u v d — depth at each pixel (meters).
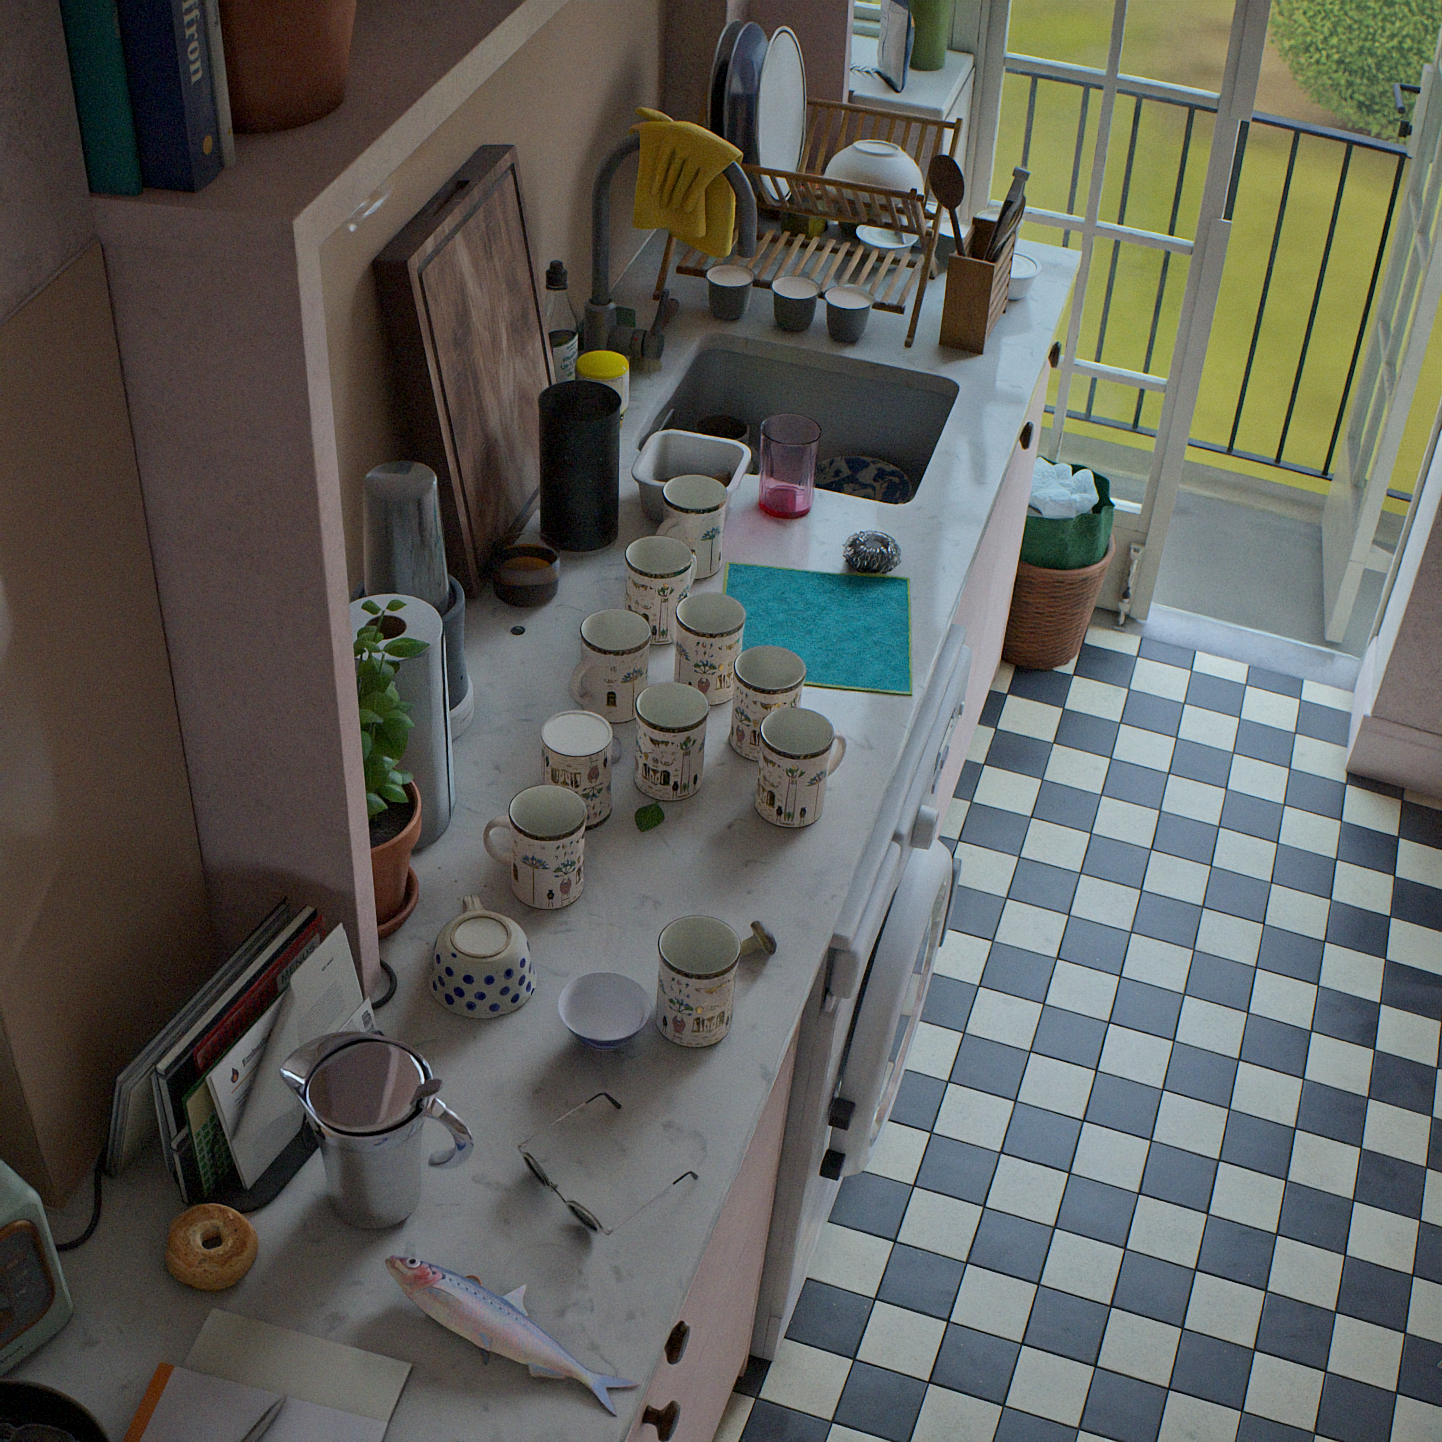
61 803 1.693
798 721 2.152
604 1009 2.014
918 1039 3.146
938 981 3.220
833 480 2.903
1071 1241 2.879
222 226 1.426
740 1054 1.980
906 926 2.401
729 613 2.288
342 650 1.731
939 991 3.206
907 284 2.854
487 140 2.358
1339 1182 2.902
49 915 1.731
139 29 1.350
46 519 1.535
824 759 2.112
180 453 1.616
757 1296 2.650
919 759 2.317
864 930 2.179
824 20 2.861
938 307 2.891
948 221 2.955
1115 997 3.172
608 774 2.161
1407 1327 2.729
